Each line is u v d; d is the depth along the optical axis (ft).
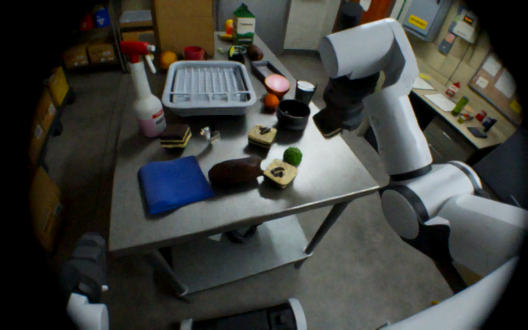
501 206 0.698
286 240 3.973
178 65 2.885
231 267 3.515
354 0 8.815
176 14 2.908
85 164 5.246
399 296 4.389
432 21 5.737
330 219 2.888
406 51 0.984
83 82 7.591
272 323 3.189
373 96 1.037
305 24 10.898
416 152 1.001
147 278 3.884
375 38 0.979
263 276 4.289
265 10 9.454
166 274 2.342
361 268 4.697
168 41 3.133
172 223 1.661
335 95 1.374
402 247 5.186
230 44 4.147
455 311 0.207
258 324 3.207
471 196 0.841
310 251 3.718
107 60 7.764
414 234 0.924
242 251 3.716
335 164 2.381
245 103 2.421
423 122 6.089
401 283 4.585
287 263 3.711
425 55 6.634
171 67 2.760
